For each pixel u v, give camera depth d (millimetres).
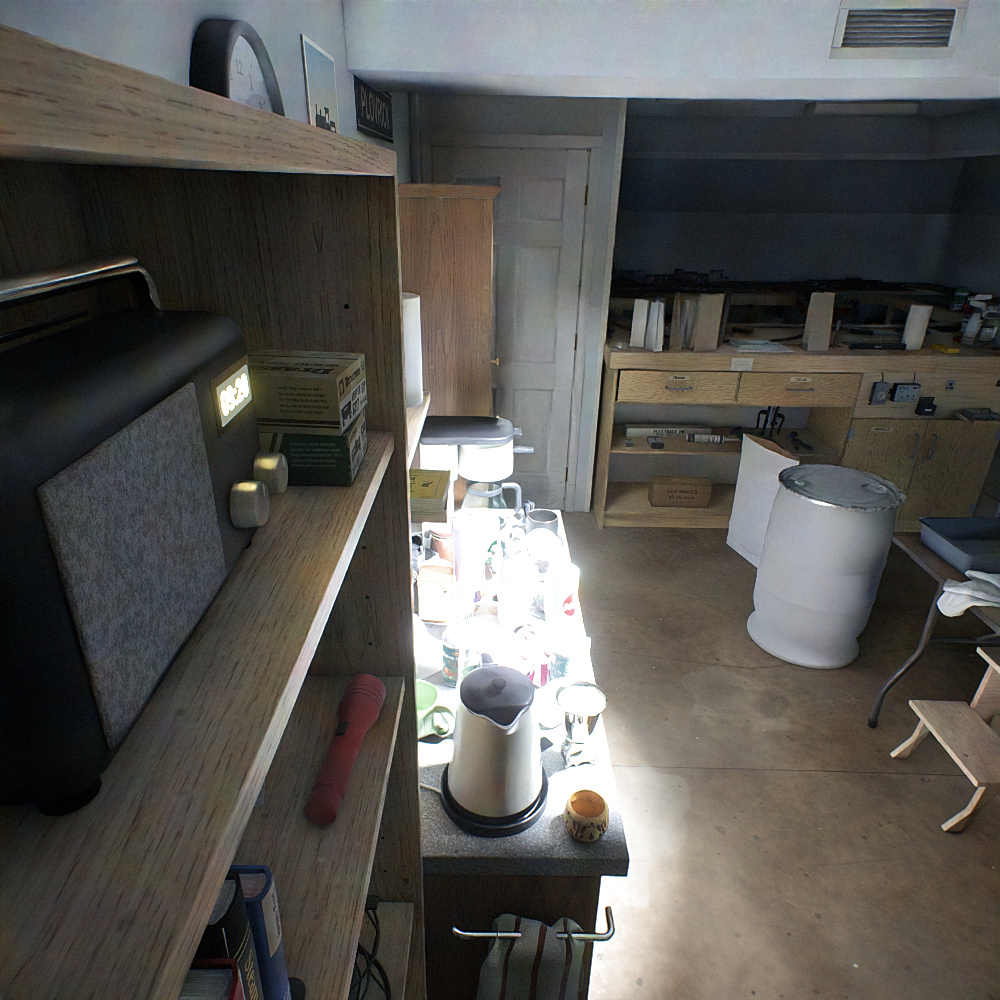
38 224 553
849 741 2555
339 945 539
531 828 1099
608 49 1735
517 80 1851
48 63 138
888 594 3486
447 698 1368
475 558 1542
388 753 716
